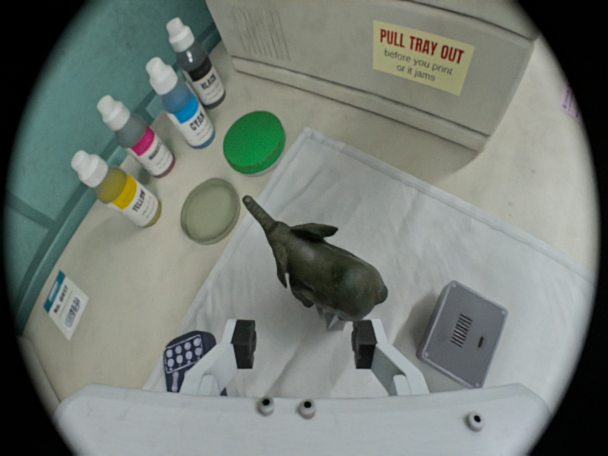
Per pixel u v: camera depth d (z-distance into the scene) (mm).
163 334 266
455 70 201
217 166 329
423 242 242
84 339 285
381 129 296
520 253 219
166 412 89
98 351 275
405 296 229
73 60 272
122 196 266
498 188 244
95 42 285
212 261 283
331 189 282
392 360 117
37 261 323
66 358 281
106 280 307
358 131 302
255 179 309
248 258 275
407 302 227
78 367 274
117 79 331
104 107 249
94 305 298
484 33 165
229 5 278
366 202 268
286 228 183
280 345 237
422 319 220
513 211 233
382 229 255
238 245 282
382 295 211
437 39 190
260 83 367
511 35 154
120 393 94
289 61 304
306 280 178
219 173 324
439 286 226
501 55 169
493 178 249
